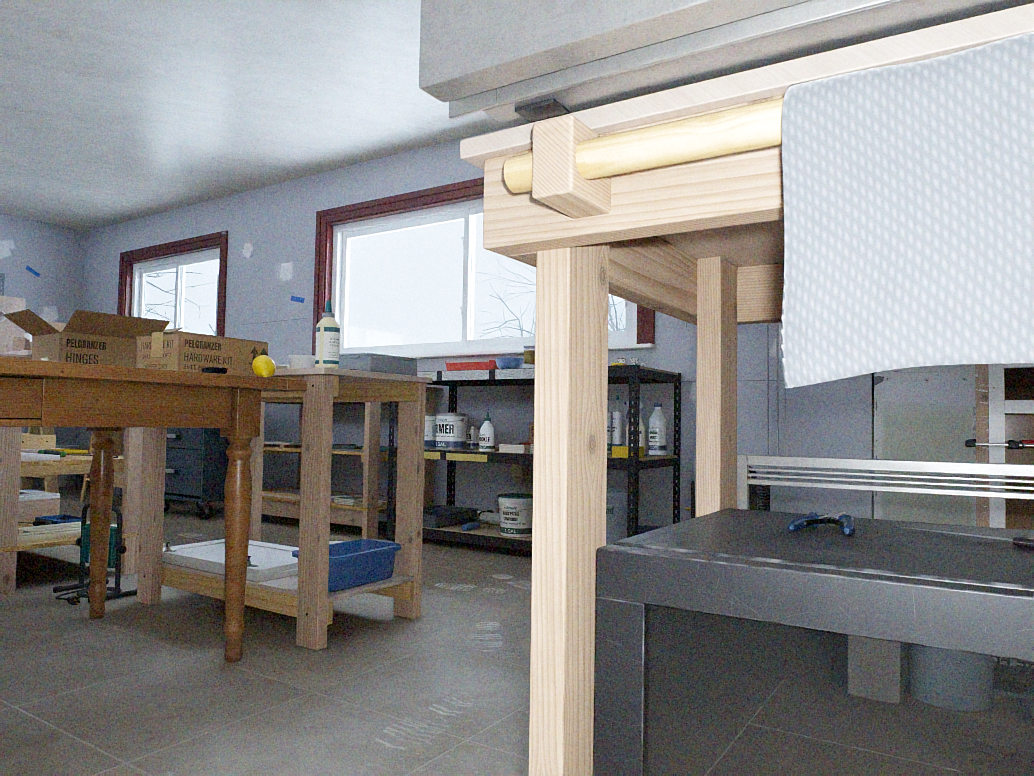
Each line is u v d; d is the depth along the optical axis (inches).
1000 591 20.79
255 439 113.22
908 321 17.33
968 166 16.94
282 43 134.99
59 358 82.38
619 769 26.55
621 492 140.95
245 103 161.15
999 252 16.50
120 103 161.80
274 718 62.27
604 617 27.15
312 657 78.55
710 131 20.47
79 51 138.62
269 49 137.26
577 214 25.01
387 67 143.74
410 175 187.54
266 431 213.54
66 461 111.16
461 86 24.65
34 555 131.55
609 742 26.81
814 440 131.79
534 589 27.66
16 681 69.28
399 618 94.85
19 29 130.72
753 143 20.15
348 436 195.31
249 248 221.66
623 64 22.69
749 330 139.01
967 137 16.96
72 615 92.75
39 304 261.94
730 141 20.33
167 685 69.33
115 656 77.33
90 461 114.18
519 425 166.14
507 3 22.97
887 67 18.11
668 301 40.11
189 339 72.68
